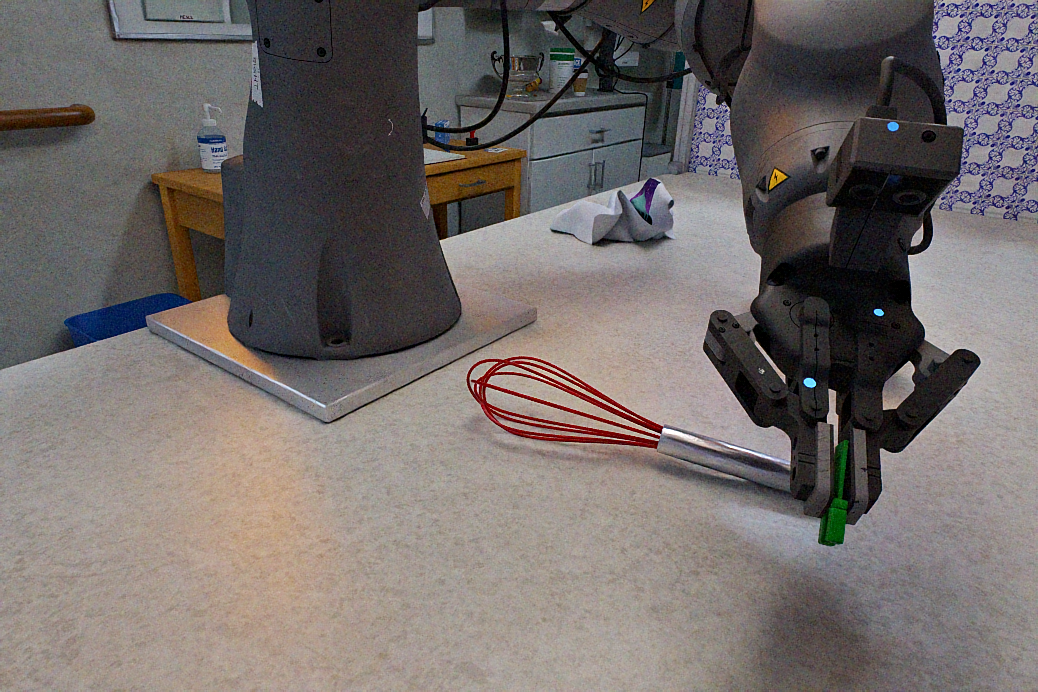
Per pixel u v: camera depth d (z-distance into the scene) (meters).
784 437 0.557
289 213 0.600
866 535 0.449
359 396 0.573
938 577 0.416
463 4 0.668
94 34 1.719
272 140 0.579
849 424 0.307
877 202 0.305
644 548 0.431
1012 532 0.457
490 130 2.760
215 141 1.899
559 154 2.830
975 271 0.990
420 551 0.422
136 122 1.855
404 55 0.569
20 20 1.592
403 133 0.608
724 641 0.366
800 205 0.371
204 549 0.417
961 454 0.542
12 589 0.384
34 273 1.760
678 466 0.515
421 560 0.415
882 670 0.352
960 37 1.258
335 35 0.526
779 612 0.386
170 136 1.937
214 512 0.449
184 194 1.871
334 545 0.424
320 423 0.554
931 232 0.465
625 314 0.793
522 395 0.511
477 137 2.812
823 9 0.391
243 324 0.644
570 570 0.411
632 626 0.374
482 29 2.821
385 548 0.423
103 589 0.386
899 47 0.382
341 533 0.435
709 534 0.445
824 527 0.289
